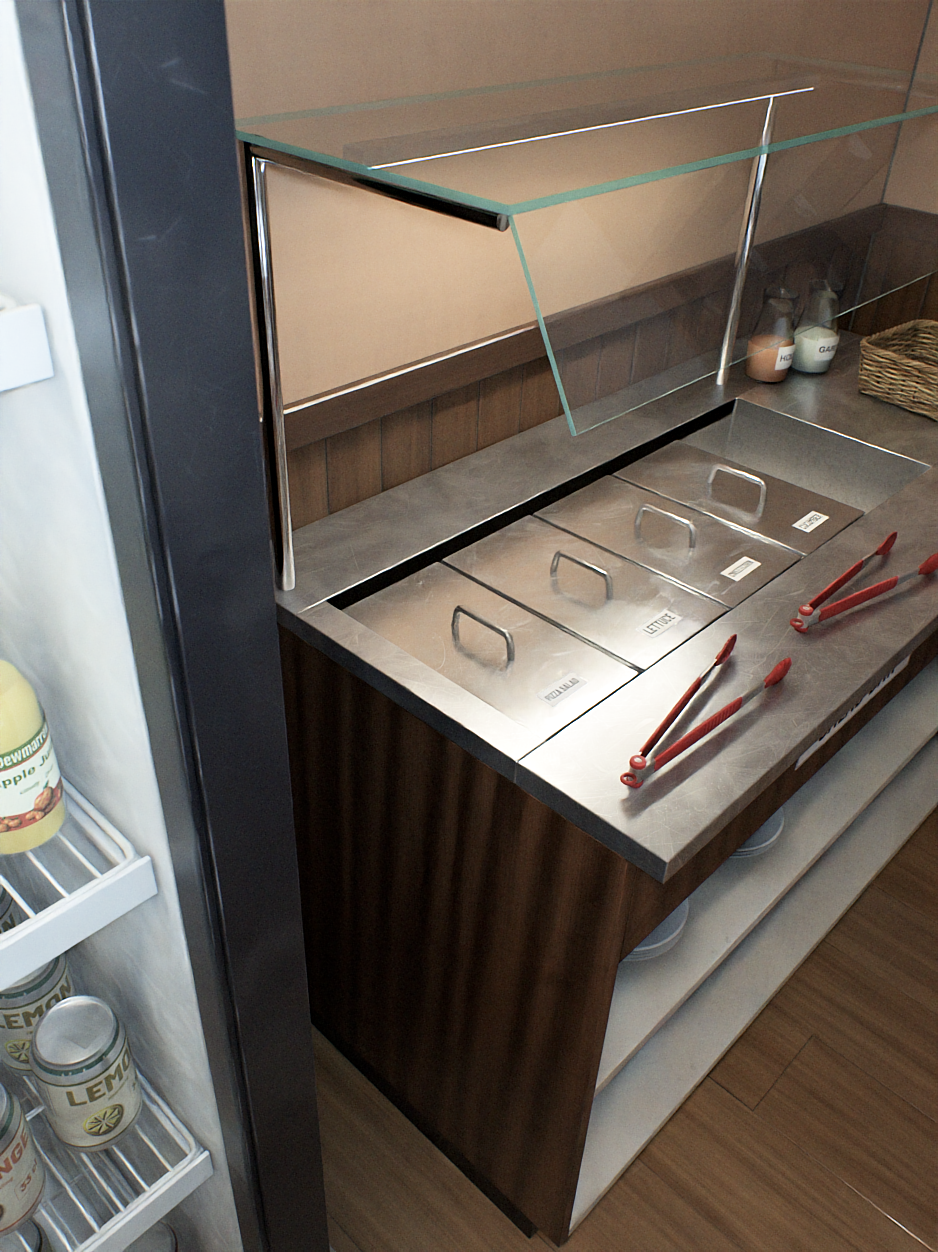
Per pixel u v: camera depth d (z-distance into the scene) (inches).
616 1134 59.66
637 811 38.74
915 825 80.35
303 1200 29.88
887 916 79.09
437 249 53.66
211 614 17.78
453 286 55.63
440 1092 57.94
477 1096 54.88
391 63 46.82
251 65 42.03
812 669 46.20
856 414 69.00
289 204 46.09
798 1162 63.54
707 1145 64.20
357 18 44.61
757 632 48.35
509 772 41.29
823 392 71.83
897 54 79.59
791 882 60.10
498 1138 55.12
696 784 40.02
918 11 79.13
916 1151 64.36
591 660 47.14
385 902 53.39
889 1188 62.46
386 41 46.15
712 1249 59.31
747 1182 62.45
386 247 51.14
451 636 48.24
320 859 56.80
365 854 52.82
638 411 68.13
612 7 55.40
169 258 14.42
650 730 42.48
